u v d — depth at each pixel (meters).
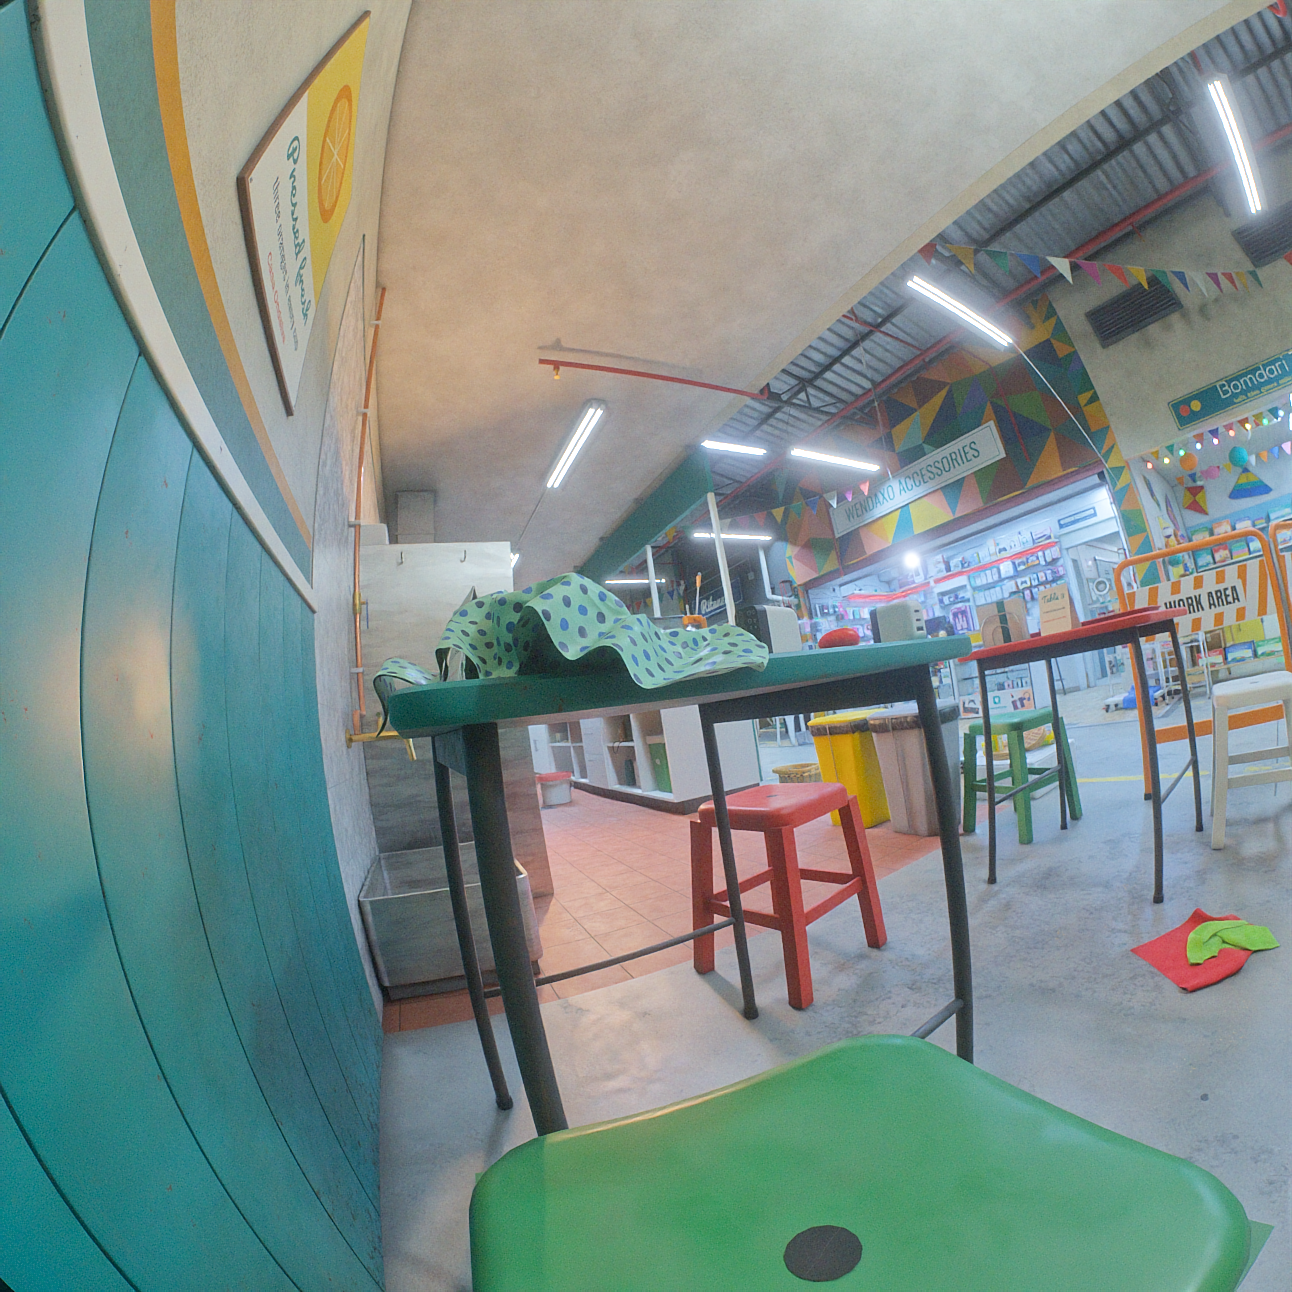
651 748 3.757
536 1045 0.289
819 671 0.414
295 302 0.642
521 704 0.300
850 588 8.868
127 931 0.193
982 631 1.387
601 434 3.651
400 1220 0.367
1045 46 0.749
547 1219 0.140
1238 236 1.913
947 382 5.380
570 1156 0.186
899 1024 0.778
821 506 7.651
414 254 1.733
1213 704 1.102
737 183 1.640
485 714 0.290
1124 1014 0.545
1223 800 0.905
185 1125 0.153
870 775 2.268
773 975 1.094
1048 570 6.393
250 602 0.577
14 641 0.136
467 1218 0.395
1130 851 1.142
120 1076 0.123
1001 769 2.160
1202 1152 0.208
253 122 0.279
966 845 1.685
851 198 1.712
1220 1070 0.308
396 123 1.088
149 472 0.285
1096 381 3.751
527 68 1.009
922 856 1.700
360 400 1.836
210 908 0.326
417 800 1.811
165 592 0.329
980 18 0.726
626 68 1.069
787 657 0.401
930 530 6.047
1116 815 1.455
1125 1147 0.100
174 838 0.295
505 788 1.969
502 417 3.199
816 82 1.135
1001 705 5.399
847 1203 0.135
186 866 0.304
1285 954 0.414
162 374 0.271
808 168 1.556
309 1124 0.336
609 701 0.327
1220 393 2.646
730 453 5.362
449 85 1.002
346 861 1.066
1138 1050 0.448
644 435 3.758
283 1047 0.370
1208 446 3.854
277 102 0.307
